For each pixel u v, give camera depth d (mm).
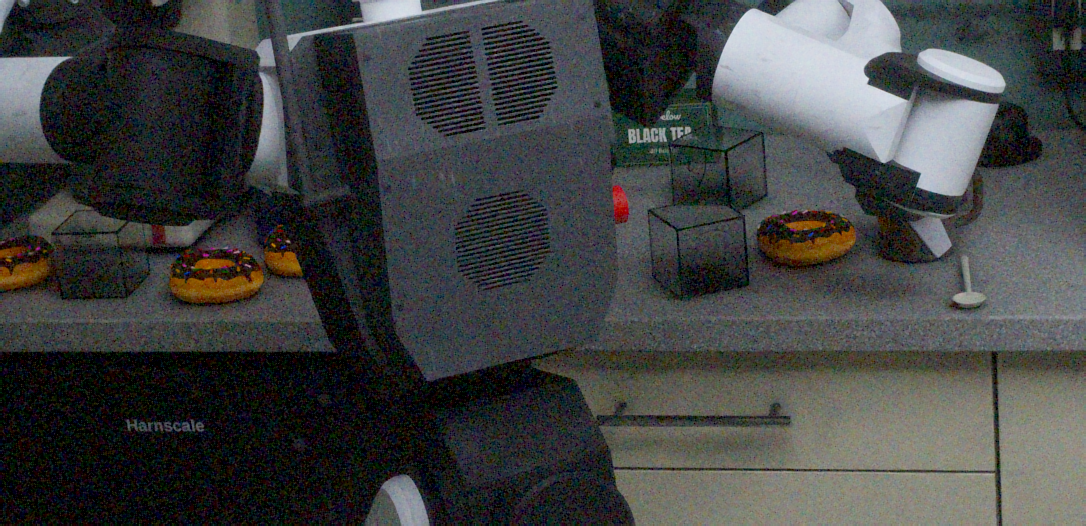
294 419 2702
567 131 2017
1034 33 2992
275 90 2074
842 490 2605
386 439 2687
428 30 1969
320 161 2062
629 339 2554
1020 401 2530
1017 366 2518
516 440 2071
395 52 1961
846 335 2502
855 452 2587
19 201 3360
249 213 2980
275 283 2738
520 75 1998
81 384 2744
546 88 2128
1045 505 2562
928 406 2553
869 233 2723
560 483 2010
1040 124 3028
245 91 2086
